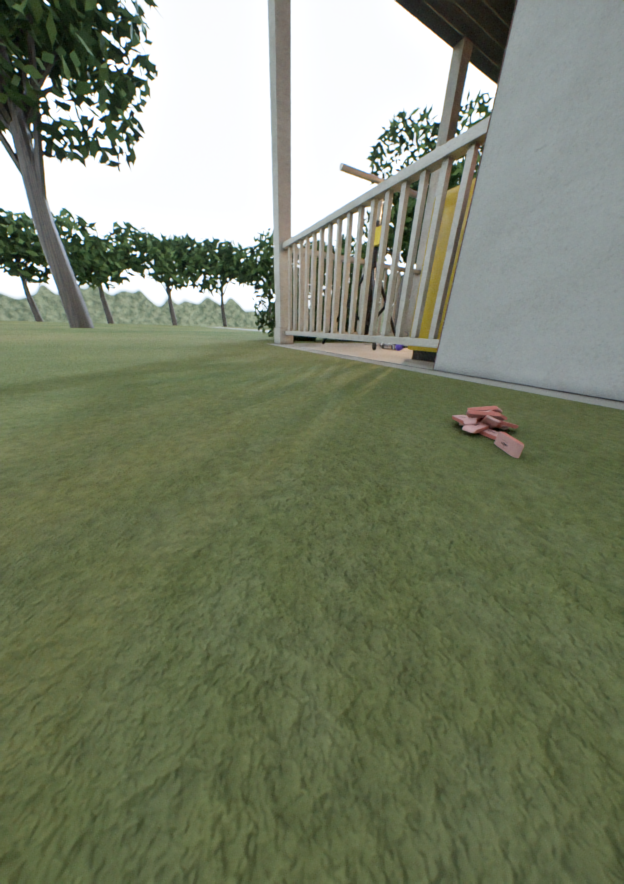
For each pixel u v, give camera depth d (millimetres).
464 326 1150
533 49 816
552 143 817
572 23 741
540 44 801
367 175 2199
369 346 2940
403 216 1389
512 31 849
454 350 1208
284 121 2183
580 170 778
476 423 508
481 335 1097
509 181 925
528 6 808
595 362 823
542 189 856
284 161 2287
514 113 881
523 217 910
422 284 1350
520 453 403
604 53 703
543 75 808
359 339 1836
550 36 781
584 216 788
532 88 833
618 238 740
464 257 1098
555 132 808
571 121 776
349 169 2116
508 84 881
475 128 1017
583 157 768
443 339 1245
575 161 783
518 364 1002
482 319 1082
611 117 712
